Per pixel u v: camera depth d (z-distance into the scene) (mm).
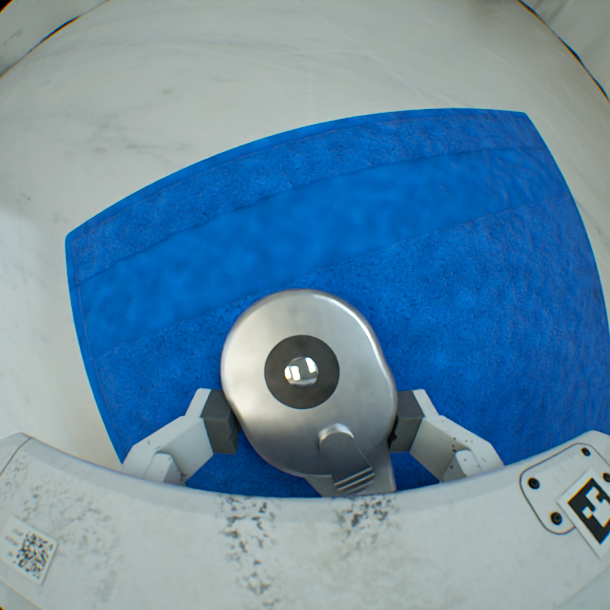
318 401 77
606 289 132
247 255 116
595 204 138
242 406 76
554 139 139
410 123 125
